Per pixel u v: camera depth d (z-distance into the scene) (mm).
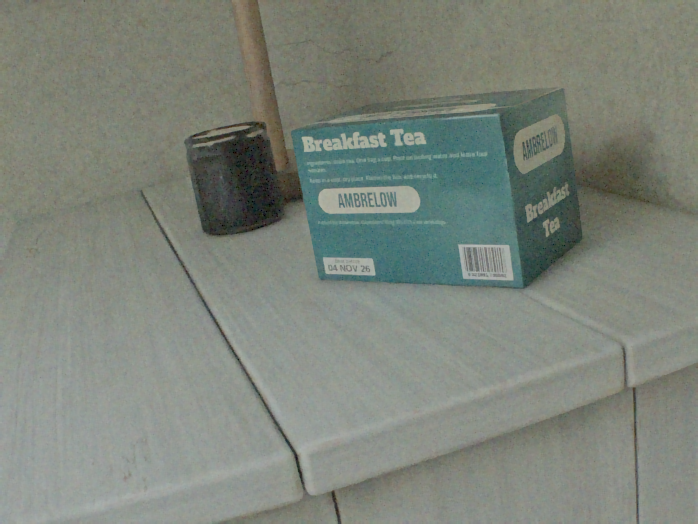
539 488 385
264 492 324
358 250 506
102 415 387
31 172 1034
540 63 672
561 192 486
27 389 436
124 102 1051
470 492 374
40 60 1008
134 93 1052
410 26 908
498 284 458
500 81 747
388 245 492
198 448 339
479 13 749
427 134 454
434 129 450
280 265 581
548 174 472
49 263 729
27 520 301
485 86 778
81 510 306
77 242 795
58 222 927
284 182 773
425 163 460
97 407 398
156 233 763
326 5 1099
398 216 482
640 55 542
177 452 339
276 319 475
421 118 454
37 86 1014
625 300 407
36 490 323
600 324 386
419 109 491
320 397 366
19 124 1017
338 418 344
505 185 436
